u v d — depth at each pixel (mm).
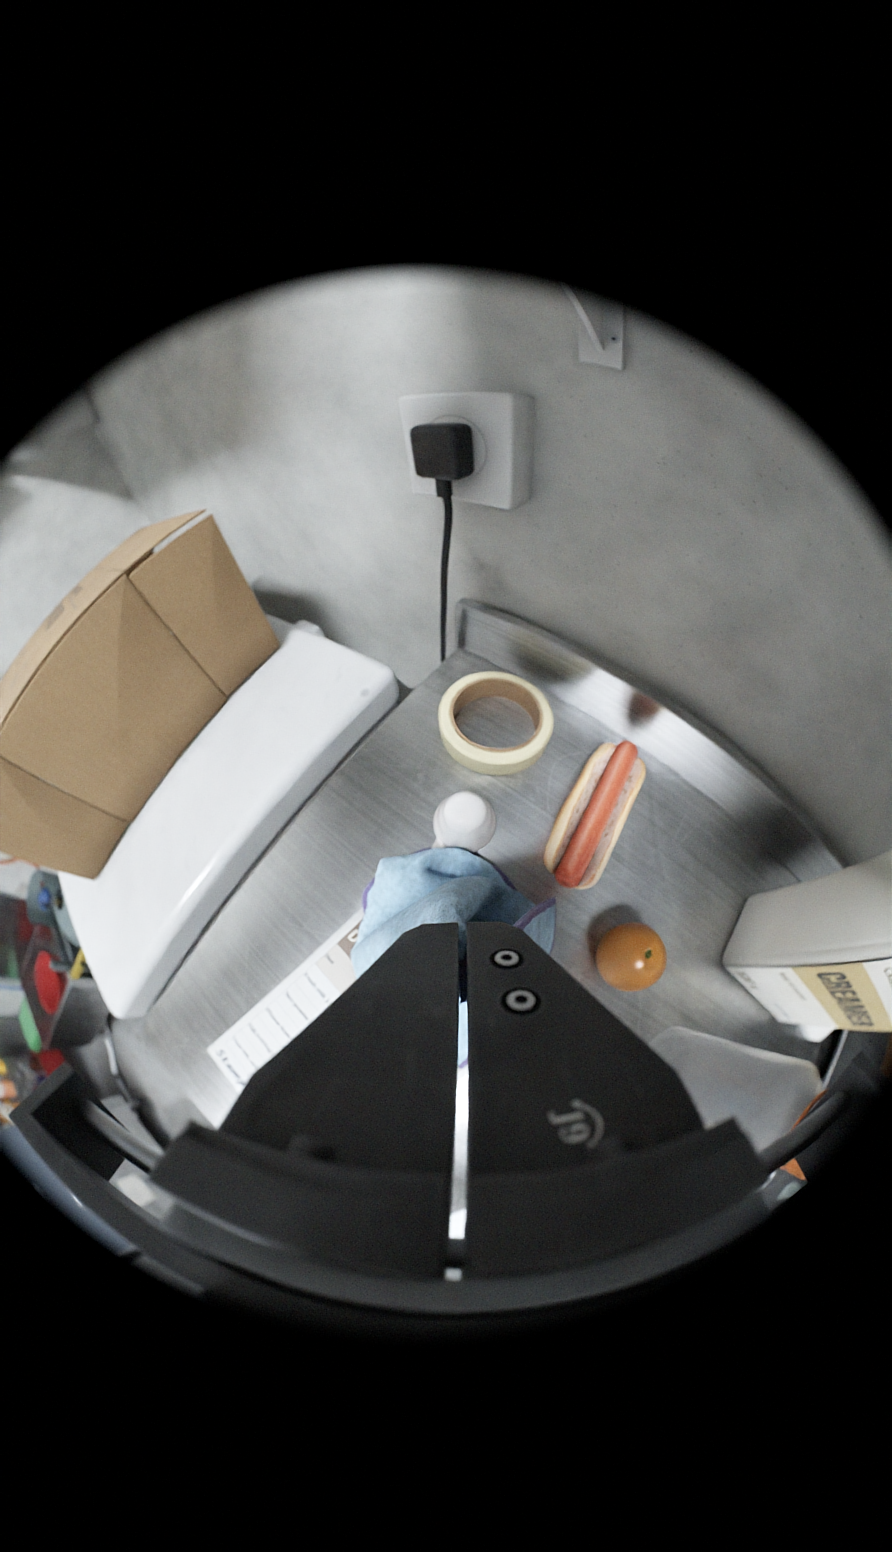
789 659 119
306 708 326
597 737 278
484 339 60
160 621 219
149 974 251
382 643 467
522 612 269
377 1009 59
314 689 335
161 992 291
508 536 207
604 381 60
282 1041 211
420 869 217
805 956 103
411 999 61
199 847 283
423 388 112
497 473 139
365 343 78
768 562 88
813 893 121
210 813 295
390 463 191
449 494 159
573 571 200
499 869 244
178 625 238
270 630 337
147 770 293
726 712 192
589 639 244
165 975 274
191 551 200
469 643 316
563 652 248
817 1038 118
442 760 286
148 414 155
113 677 208
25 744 151
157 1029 217
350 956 233
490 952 76
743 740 195
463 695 289
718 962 191
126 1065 870
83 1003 706
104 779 247
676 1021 181
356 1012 58
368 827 271
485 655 317
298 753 307
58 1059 680
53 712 167
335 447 192
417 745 294
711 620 151
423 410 113
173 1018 221
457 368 88
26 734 149
